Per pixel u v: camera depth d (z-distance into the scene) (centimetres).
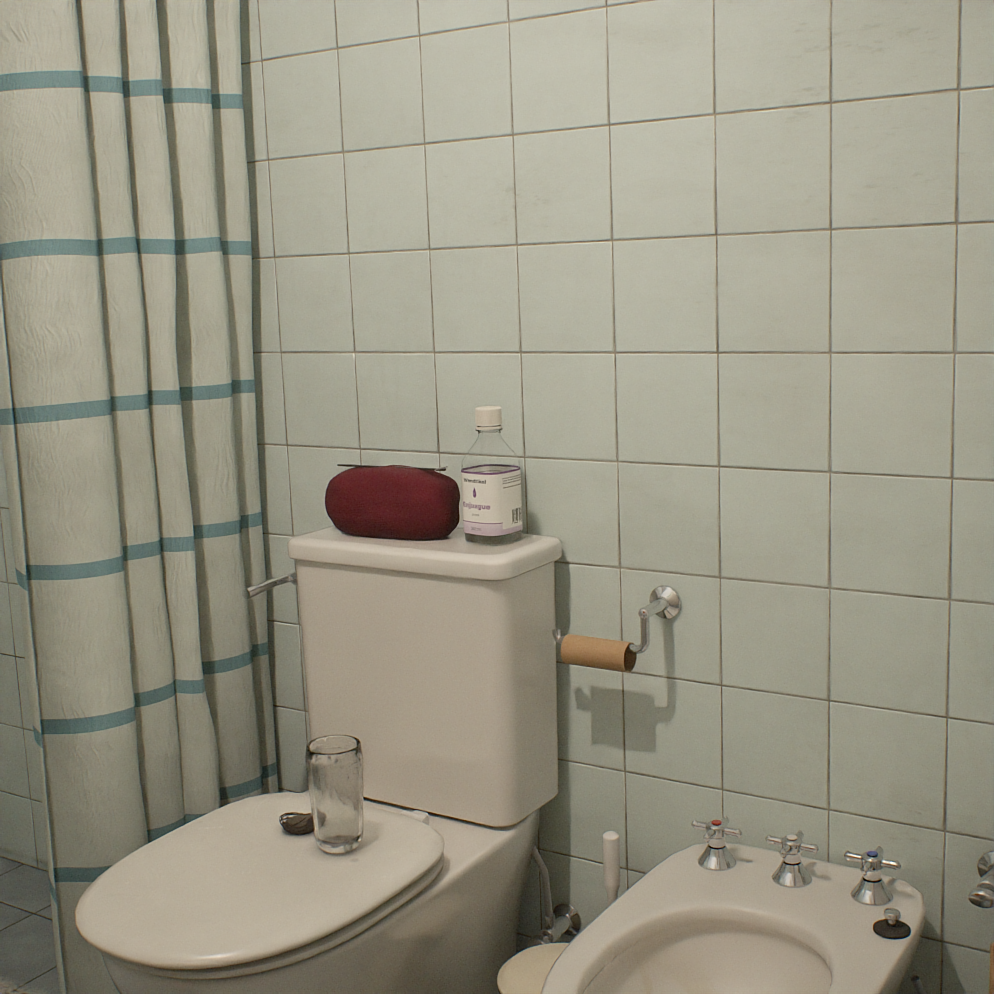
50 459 181.6
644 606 181.3
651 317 180.3
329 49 201.7
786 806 181.5
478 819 188.0
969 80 153.6
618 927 162.7
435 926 172.7
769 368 172.5
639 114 176.3
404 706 191.7
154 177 190.4
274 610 227.2
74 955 192.2
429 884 171.7
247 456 215.3
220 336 204.3
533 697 188.7
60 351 179.8
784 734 179.9
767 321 171.5
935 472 163.2
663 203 176.6
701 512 181.1
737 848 183.1
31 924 252.0
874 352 164.9
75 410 181.1
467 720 186.0
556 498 193.1
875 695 172.1
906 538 166.5
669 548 184.6
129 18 186.4
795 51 163.8
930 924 173.2
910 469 164.8
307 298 211.9
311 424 215.8
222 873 165.8
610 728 194.7
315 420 215.2
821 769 177.8
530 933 209.0
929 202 158.3
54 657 185.8
